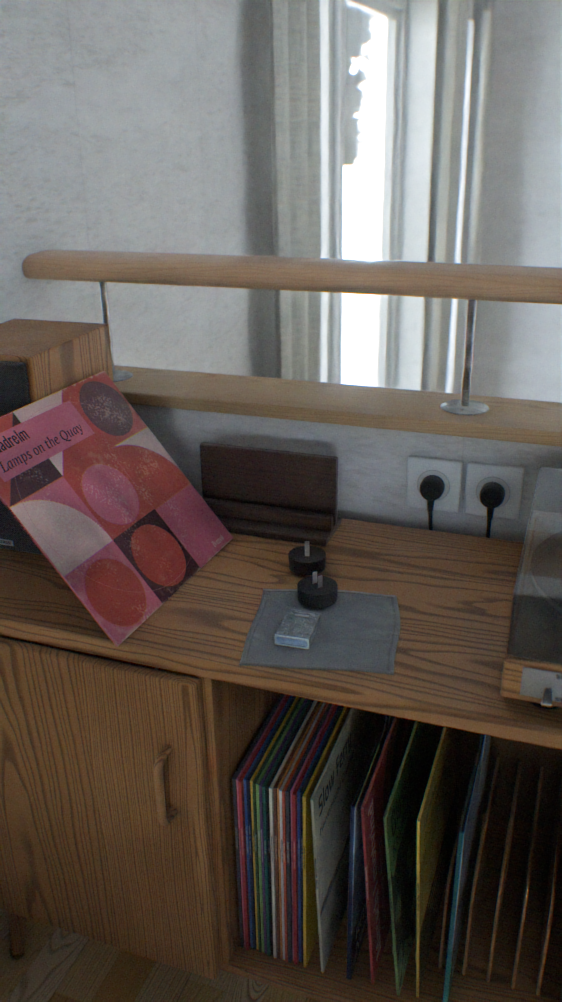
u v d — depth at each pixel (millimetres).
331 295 3803
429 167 4627
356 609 1104
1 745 1169
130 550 1128
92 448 1174
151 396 1427
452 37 4338
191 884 1145
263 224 2450
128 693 1049
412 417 1293
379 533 1307
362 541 1283
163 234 1896
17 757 1167
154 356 1926
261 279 1304
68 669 1068
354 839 1083
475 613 1091
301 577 1185
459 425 1267
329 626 1068
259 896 1187
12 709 1133
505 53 5866
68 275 1416
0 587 1173
